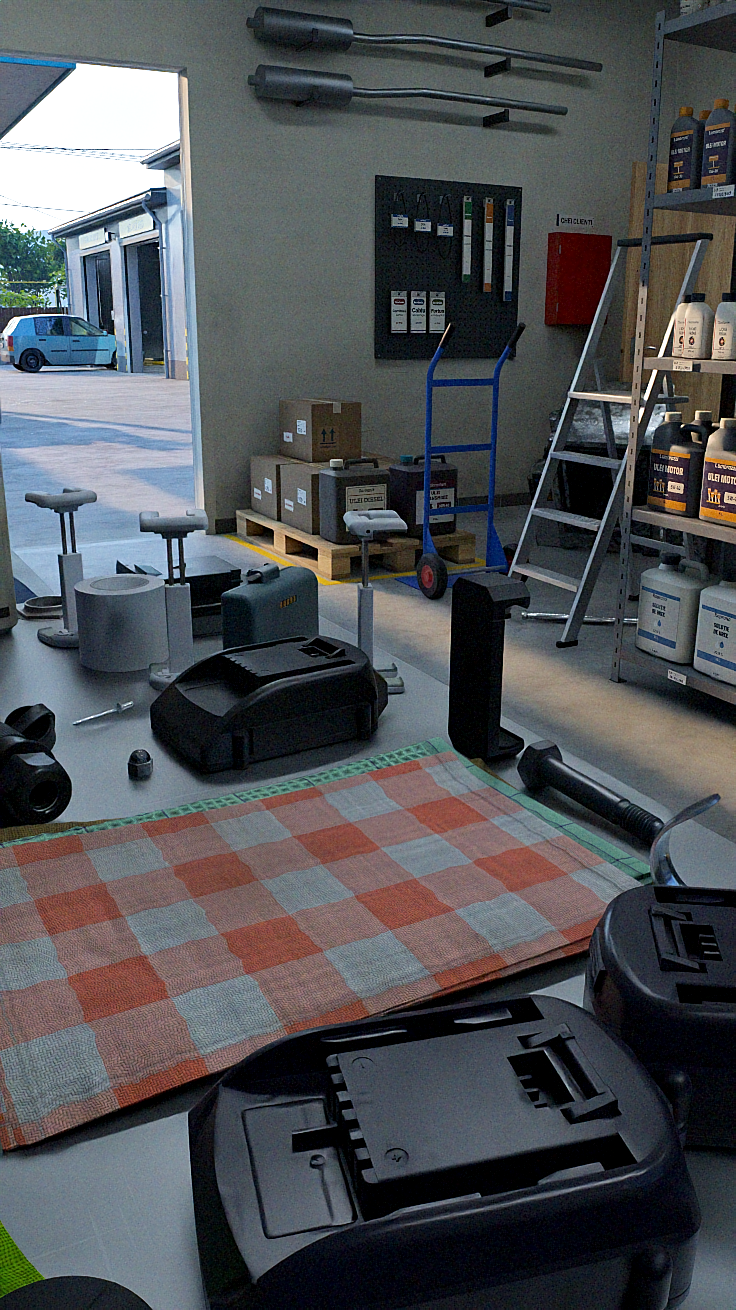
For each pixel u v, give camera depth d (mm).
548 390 6630
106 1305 195
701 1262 235
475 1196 205
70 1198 253
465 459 6472
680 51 6382
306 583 659
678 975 274
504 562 4590
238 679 539
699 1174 261
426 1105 228
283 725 513
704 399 6333
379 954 337
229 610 609
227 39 5100
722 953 283
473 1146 216
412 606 4324
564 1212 203
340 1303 193
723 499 2926
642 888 317
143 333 31751
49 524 6103
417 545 4937
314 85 5159
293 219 5524
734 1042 257
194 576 713
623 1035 266
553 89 6050
